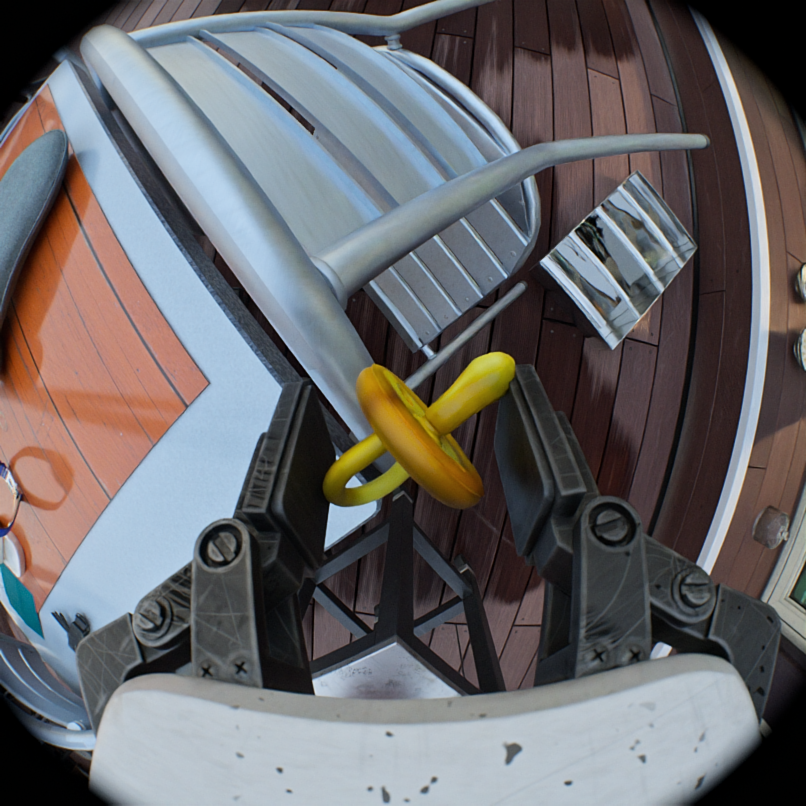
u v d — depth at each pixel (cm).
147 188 21.3
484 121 29.9
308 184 15.6
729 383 74.2
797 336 61.6
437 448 6.9
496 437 10.0
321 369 14.3
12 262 17.9
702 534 75.8
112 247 20.8
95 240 20.7
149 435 22.7
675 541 86.8
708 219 79.0
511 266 41.6
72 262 21.0
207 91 13.3
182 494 23.5
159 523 24.0
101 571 25.2
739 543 70.5
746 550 70.9
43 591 26.4
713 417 79.9
